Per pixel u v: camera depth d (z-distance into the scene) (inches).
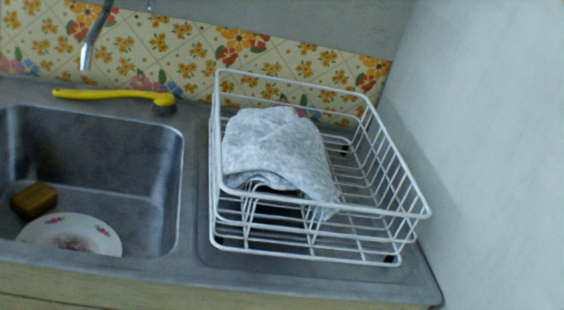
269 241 30.22
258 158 29.59
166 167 40.94
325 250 32.34
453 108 33.28
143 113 40.37
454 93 33.38
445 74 34.83
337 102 44.91
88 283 26.74
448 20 35.25
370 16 41.21
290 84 43.47
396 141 40.95
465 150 31.25
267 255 30.58
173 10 39.05
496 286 26.22
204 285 26.98
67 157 39.85
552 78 24.21
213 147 33.36
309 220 32.86
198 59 41.31
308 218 34.73
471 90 31.44
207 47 40.86
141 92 39.94
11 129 37.46
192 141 38.72
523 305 23.85
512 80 27.46
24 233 34.45
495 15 29.69
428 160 35.57
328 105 44.96
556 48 24.09
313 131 34.24
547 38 24.83
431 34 37.50
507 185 26.75
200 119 41.84
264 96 43.78
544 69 24.88
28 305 27.21
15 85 39.05
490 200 28.04
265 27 40.71
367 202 38.16
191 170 35.54
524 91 26.32
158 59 40.87
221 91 43.06
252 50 41.47
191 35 40.17
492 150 28.52
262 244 31.35
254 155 29.80
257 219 33.28
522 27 27.00
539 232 23.70
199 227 31.20
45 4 37.18
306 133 33.52
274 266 29.98
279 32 41.07
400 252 33.78
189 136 39.21
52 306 27.41
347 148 42.88
